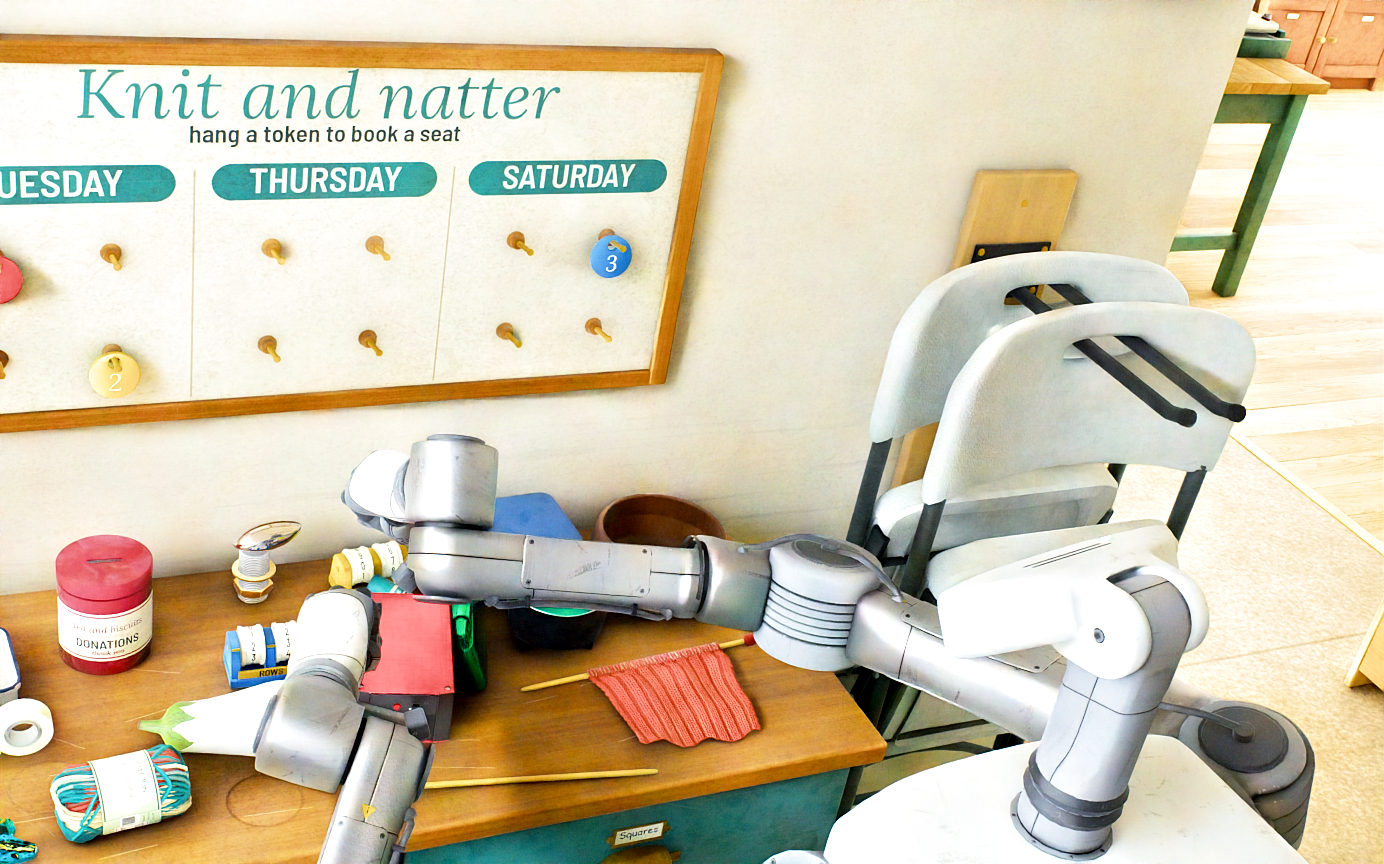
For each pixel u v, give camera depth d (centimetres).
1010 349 187.9
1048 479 217.8
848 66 191.0
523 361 192.1
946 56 195.9
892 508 211.0
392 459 153.2
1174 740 119.6
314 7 162.2
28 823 152.7
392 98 168.4
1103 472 222.2
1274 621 360.2
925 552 198.9
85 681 170.4
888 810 108.2
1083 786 104.3
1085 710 103.5
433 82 169.3
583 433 203.7
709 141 188.8
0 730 157.4
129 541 172.8
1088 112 209.3
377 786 133.4
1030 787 107.5
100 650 169.5
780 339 208.5
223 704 162.0
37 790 156.4
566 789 167.8
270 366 179.0
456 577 137.9
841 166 198.2
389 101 168.5
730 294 201.6
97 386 169.3
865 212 203.3
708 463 214.6
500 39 171.9
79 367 170.1
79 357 169.5
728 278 200.1
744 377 209.4
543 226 183.6
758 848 186.0
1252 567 378.5
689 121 184.1
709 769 173.8
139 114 158.8
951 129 201.9
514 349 190.7
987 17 195.3
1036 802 106.7
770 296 204.2
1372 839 301.9
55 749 161.4
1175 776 115.9
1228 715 125.3
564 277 188.2
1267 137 495.1
